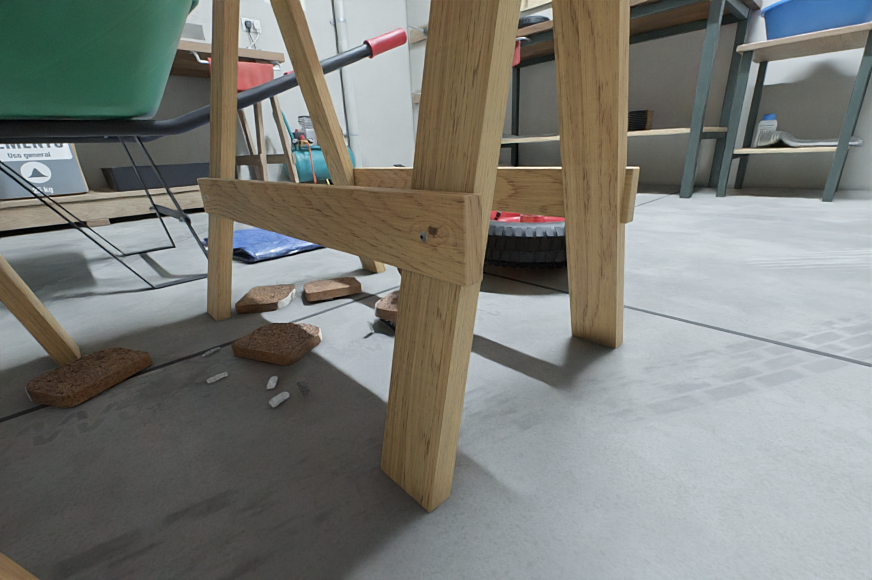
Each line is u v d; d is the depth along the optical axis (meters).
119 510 0.310
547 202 0.492
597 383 0.444
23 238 1.551
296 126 2.930
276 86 0.944
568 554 0.261
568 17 0.364
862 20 1.402
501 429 0.379
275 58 2.099
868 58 1.338
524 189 0.511
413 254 0.287
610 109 0.378
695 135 1.665
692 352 0.498
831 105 1.741
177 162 2.463
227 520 0.297
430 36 0.275
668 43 2.107
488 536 0.275
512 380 0.457
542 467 0.332
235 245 1.158
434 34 0.272
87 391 0.457
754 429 0.363
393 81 3.432
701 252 0.926
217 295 0.659
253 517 0.299
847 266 0.784
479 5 0.244
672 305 0.641
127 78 0.759
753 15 1.844
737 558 0.253
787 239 1.003
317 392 0.452
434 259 0.272
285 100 2.837
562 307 0.654
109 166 2.243
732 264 0.829
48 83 0.700
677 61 2.100
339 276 0.876
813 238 1.000
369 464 0.344
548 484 0.315
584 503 0.297
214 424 0.406
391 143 3.555
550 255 0.706
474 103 0.249
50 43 0.669
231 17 0.588
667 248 0.973
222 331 0.625
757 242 0.988
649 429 0.369
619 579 0.244
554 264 0.719
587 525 0.280
